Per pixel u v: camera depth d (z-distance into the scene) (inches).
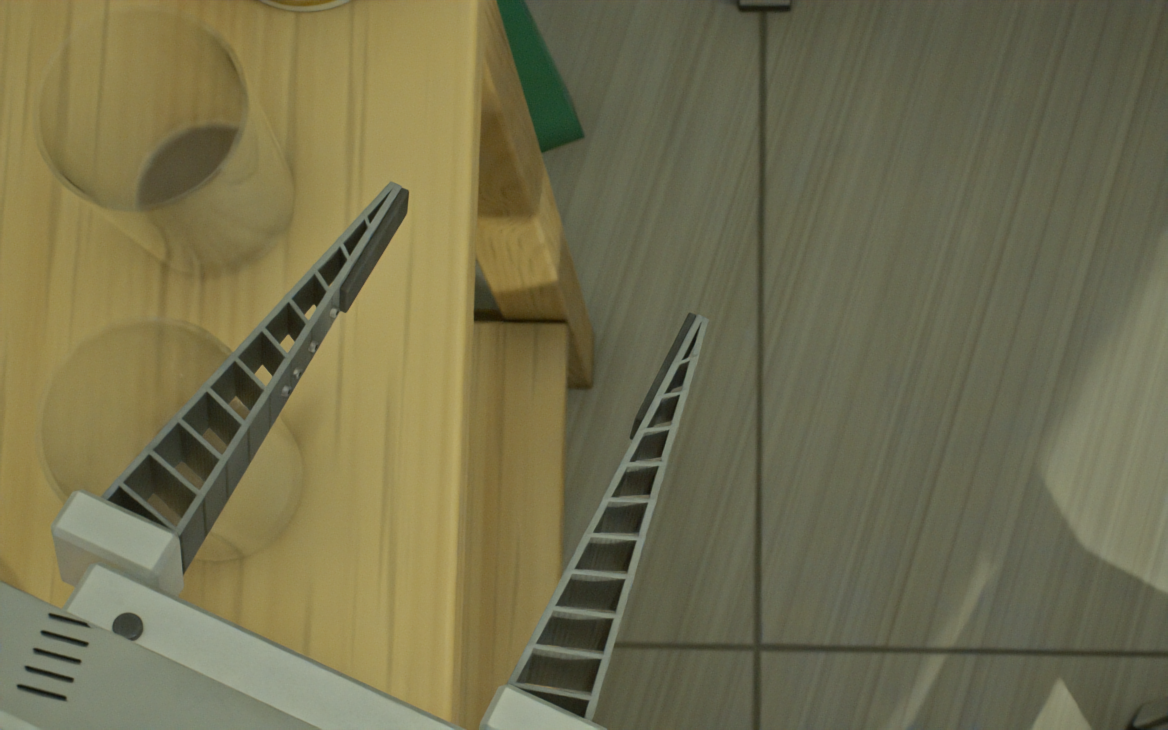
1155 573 58.71
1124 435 59.48
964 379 60.04
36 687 13.22
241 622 30.00
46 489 30.52
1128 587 58.68
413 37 31.52
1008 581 58.90
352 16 31.64
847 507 59.54
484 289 61.32
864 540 59.34
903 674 58.56
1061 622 58.60
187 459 20.13
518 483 52.17
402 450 30.34
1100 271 60.41
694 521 59.72
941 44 61.96
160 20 31.80
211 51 31.66
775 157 61.59
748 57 62.21
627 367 60.66
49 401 30.77
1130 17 61.79
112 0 31.90
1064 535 59.05
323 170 31.20
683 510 59.80
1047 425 59.66
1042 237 60.69
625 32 62.57
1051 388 59.85
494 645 51.45
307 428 30.48
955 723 58.23
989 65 61.75
